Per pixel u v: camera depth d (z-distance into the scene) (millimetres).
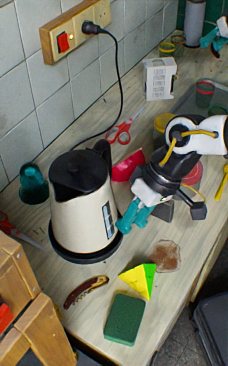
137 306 733
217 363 1293
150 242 867
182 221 901
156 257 840
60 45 876
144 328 733
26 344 433
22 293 410
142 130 1121
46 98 989
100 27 920
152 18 1322
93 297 783
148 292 765
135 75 1316
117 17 1117
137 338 720
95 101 1231
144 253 849
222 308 1360
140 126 1133
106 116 1170
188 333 1542
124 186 981
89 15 931
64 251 842
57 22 854
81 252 817
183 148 554
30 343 446
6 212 940
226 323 1320
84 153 753
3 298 377
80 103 1148
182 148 555
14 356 416
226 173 985
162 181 592
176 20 1521
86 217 737
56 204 734
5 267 357
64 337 549
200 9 1301
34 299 444
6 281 369
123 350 705
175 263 827
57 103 1043
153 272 805
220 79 1289
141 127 1130
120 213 925
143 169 619
